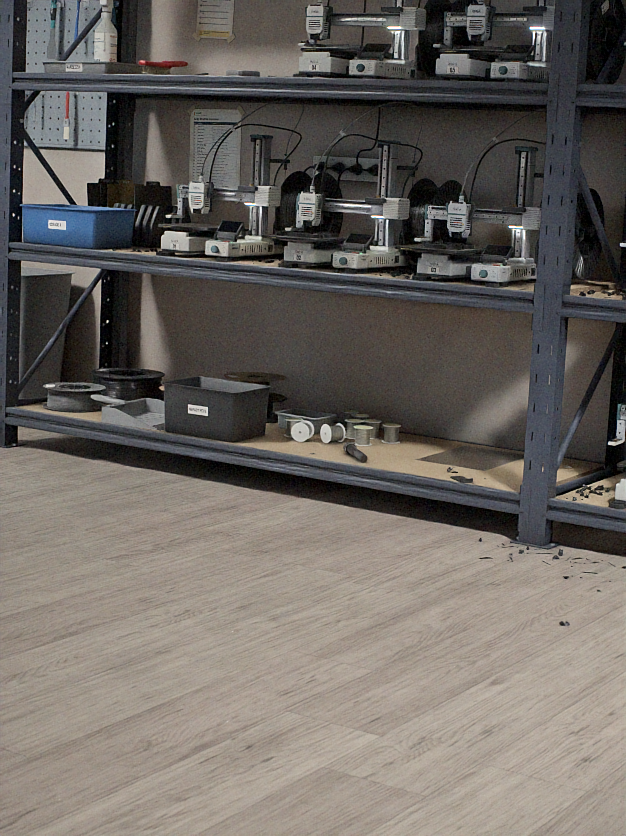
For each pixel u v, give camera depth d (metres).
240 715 2.855
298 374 5.335
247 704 2.914
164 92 4.696
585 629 3.483
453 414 5.038
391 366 5.140
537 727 2.866
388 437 4.873
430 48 4.562
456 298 4.255
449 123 4.934
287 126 5.252
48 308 5.624
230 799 2.485
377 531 4.294
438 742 2.770
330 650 3.253
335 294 5.223
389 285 4.370
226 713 2.862
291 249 4.573
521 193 4.377
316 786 2.552
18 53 5.019
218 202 5.433
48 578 3.680
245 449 4.679
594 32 4.275
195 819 2.404
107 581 3.680
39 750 2.644
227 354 5.482
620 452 4.694
